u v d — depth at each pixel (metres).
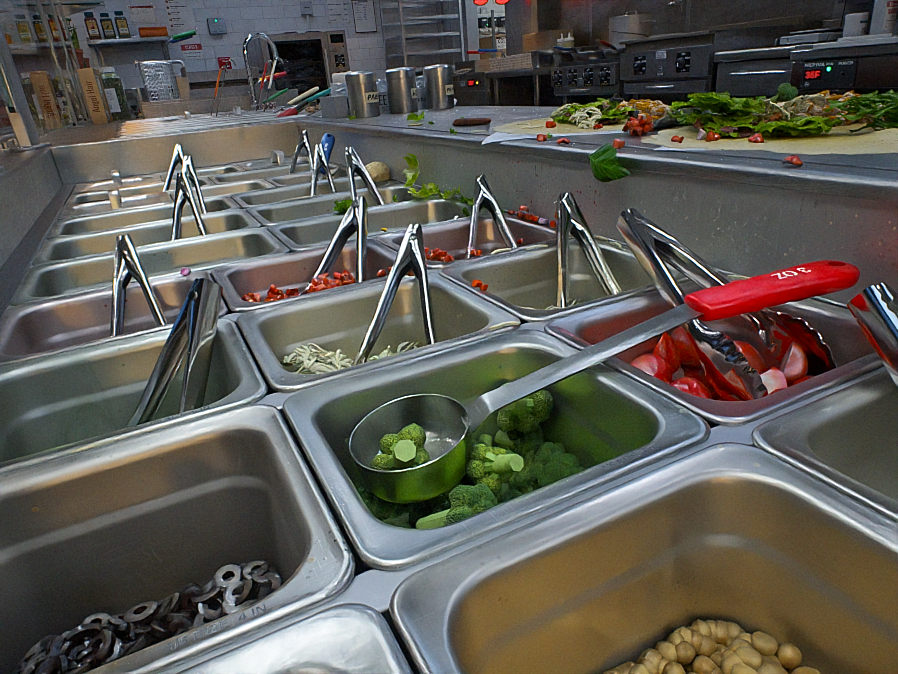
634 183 0.550
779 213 0.430
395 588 0.213
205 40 5.606
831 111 0.573
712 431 0.286
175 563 0.332
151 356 0.453
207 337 0.441
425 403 0.365
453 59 6.380
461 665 0.183
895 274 0.371
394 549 0.228
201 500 0.329
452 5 6.256
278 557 0.337
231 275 0.607
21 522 0.294
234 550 0.345
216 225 0.906
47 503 0.297
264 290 0.639
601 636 0.250
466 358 0.383
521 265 0.577
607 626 0.250
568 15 4.747
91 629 0.285
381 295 0.493
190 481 0.326
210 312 0.445
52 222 0.950
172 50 5.517
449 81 1.486
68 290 0.701
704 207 0.487
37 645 0.300
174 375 0.450
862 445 0.307
